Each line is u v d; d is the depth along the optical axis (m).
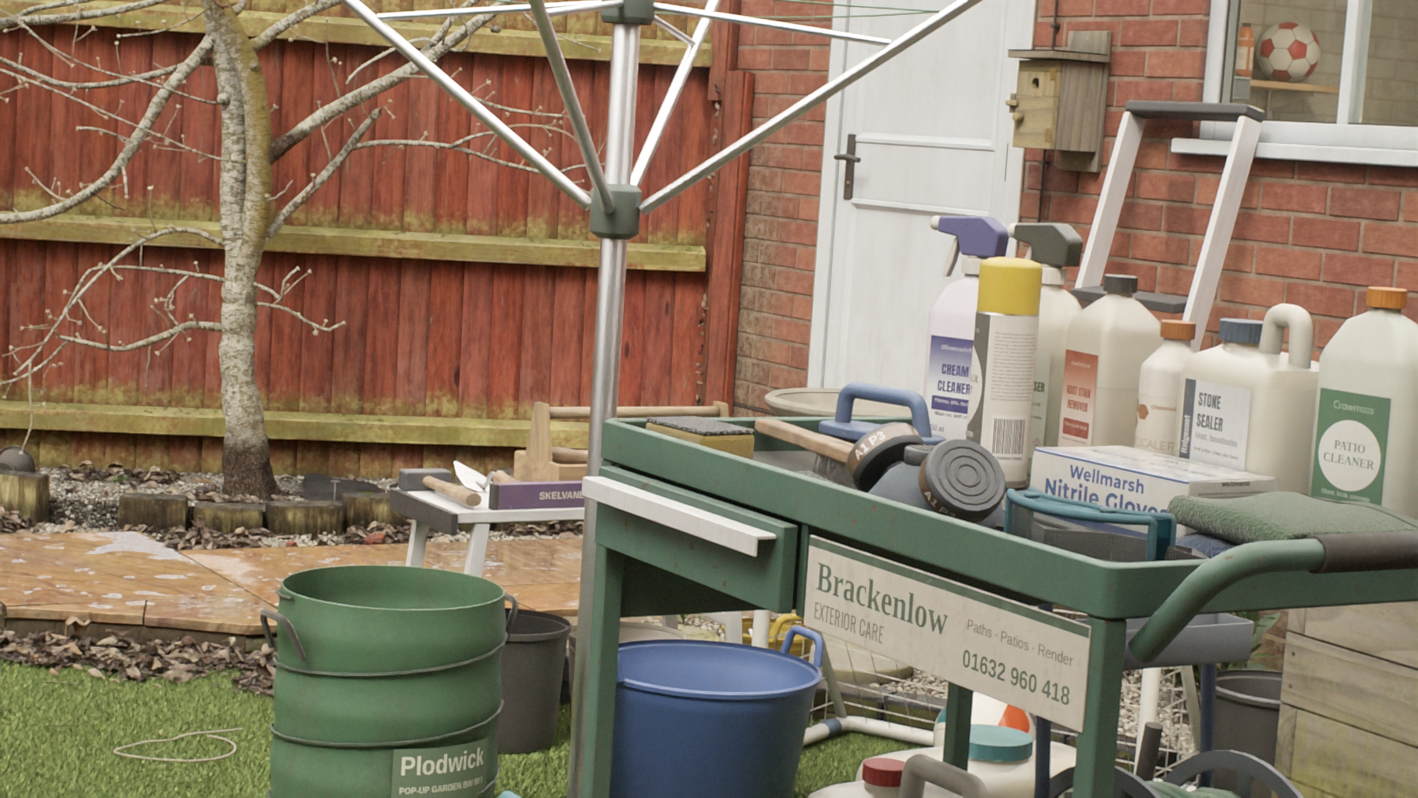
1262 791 4.550
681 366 7.585
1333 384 2.211
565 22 7.464
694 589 2.663
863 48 6.891
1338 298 5.273
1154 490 2.200
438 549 6.463
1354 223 5.233
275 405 7.342
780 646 4.959
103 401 7.250
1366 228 5.201
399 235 7.350
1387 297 2.182
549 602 5.822
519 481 4.837
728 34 7.463
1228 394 2.289
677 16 7.547
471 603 3.859
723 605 2.684
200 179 7.241
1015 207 6.261
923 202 6.637
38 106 7.115
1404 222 5.112
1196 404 2.332
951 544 2.039
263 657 5.251
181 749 4.589
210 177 7.250
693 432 2.499
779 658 4.354
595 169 3.770
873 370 6.862
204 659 5.231
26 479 6.598
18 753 4.487
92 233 7.137
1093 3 5.998
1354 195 5.231
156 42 7.167
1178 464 2.281
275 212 7.302
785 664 4.342
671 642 4.410
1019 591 1.961
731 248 7.437
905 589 2.099
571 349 7.515
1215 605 1.921
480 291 7.446
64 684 5.032
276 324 7.321
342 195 7.331
